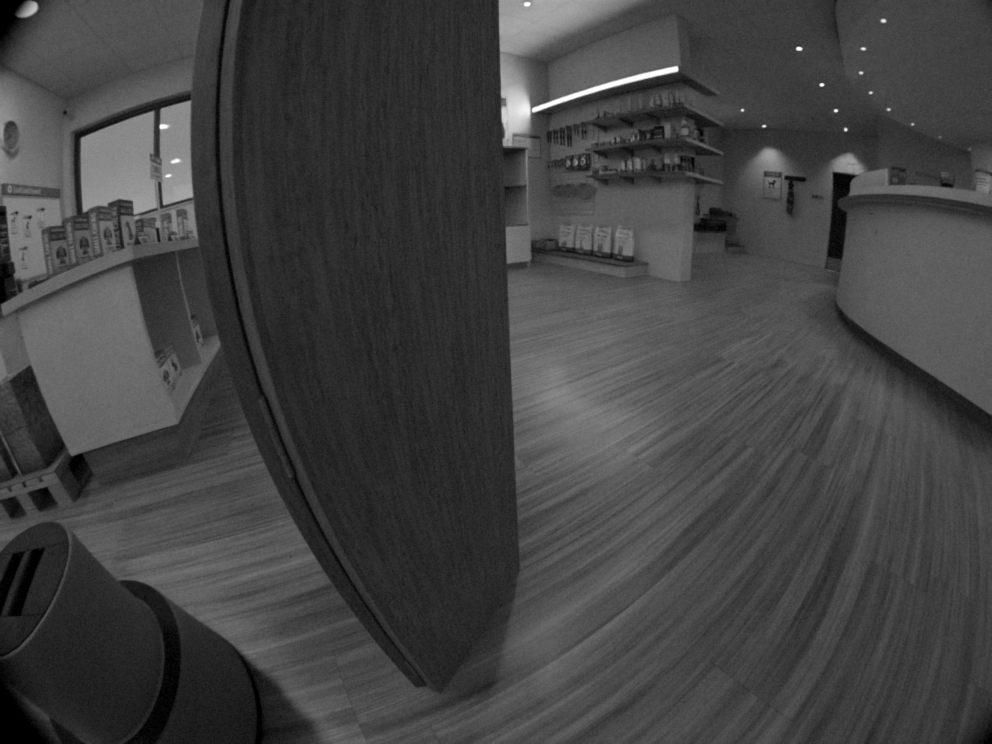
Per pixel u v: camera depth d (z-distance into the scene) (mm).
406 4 188
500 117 350
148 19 860
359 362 243
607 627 527
